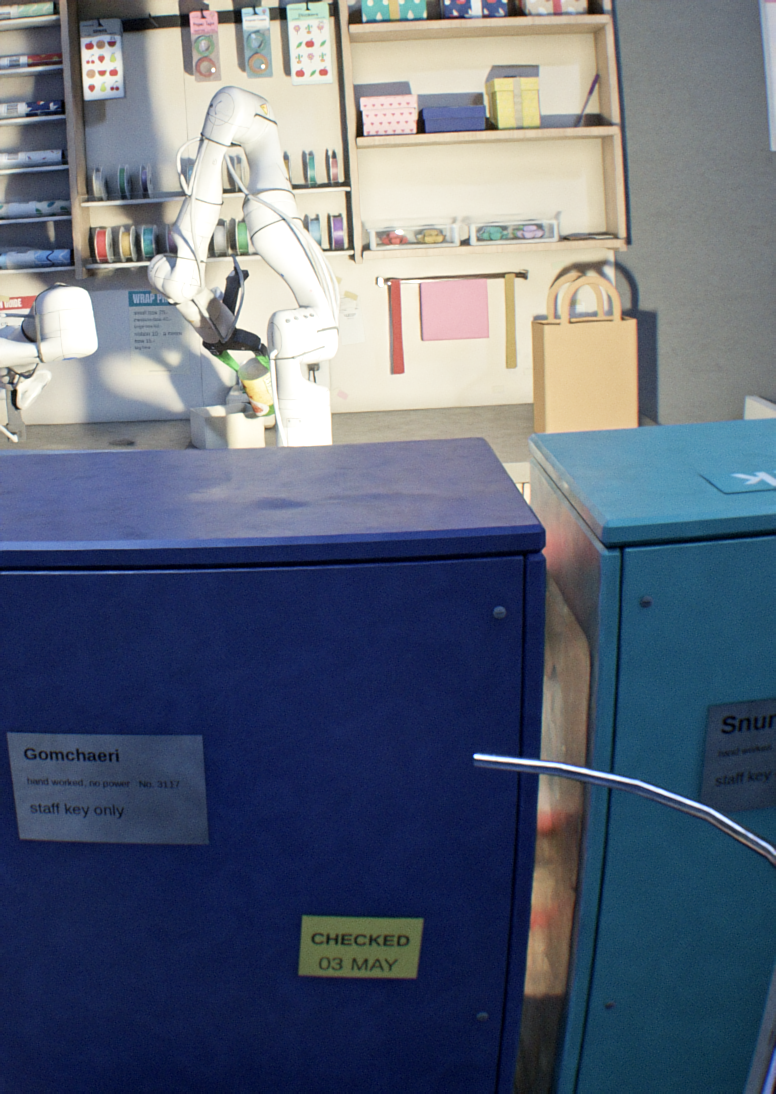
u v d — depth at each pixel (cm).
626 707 58.1
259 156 204.6
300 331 187.3
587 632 61.3
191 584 60.5
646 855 58.6
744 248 275.4
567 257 278.5
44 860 63.1
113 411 296.2
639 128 276.5
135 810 62.0
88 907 63.1
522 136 260.1
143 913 62.7
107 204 282.0
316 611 59.8
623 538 57.4
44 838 62.9
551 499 72.5
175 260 211.4
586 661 61.1
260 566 60.3
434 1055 61.3
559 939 65.0
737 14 270.4
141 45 287.4
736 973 58.5
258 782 61.0
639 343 281.0
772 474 62.6
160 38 286.6
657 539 57.3
